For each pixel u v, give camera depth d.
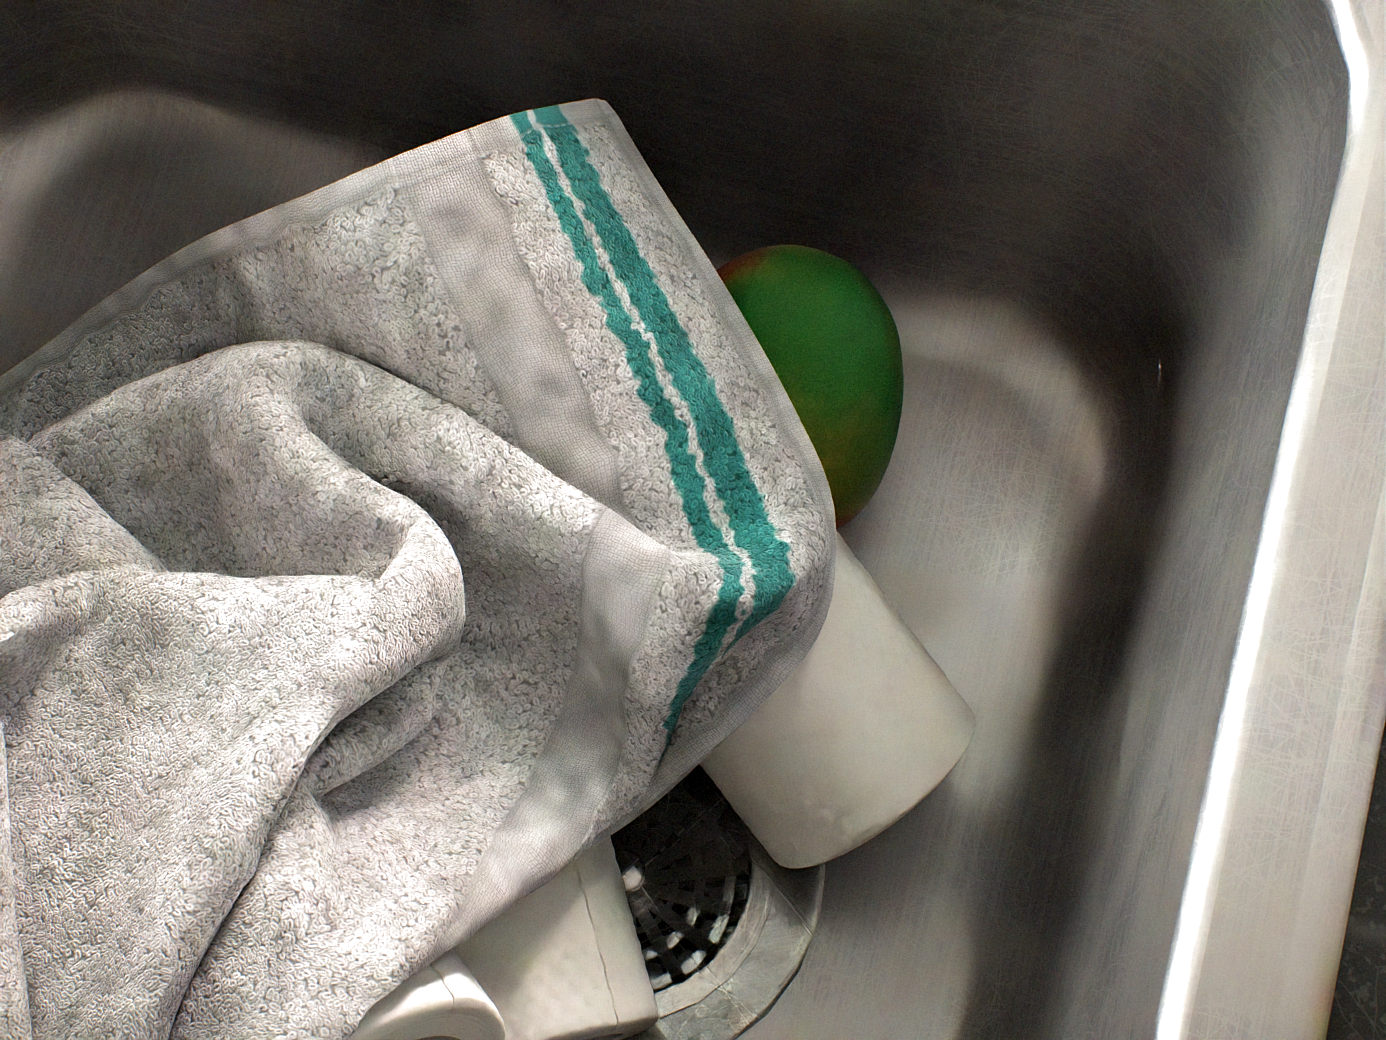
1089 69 0.685
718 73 0.733
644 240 0.665
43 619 0.628
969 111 0.716
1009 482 0.770
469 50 0.757
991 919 0.722
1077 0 0.660
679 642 0.641
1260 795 0.535
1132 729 0.658
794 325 0.700
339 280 0.649
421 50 0.764
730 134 0.759
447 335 0.644
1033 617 0.755
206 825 0.599
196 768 0.613
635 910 0.748
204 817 0.600
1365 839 0.534
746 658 0.662
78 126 0.811
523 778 0.661
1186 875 0.535
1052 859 0.711
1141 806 0.612
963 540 0.765
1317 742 0.539
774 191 0.776
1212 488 0.638
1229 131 0.665
